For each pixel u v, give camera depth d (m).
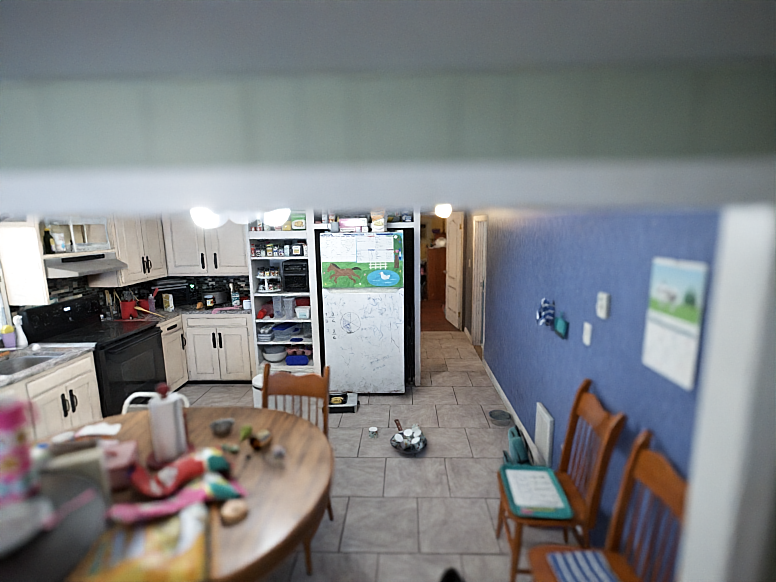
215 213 0.810
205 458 1.637
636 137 0.762
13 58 0.667
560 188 0.771
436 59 0.697
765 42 0.648
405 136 0.774
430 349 5.809
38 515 1.070
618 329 1.887
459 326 6.856
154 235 4.426
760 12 0.553
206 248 4.626
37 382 2.693
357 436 3.472
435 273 9.278
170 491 1.601
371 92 0.762
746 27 0.596
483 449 3.246
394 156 0.781
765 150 0.759
